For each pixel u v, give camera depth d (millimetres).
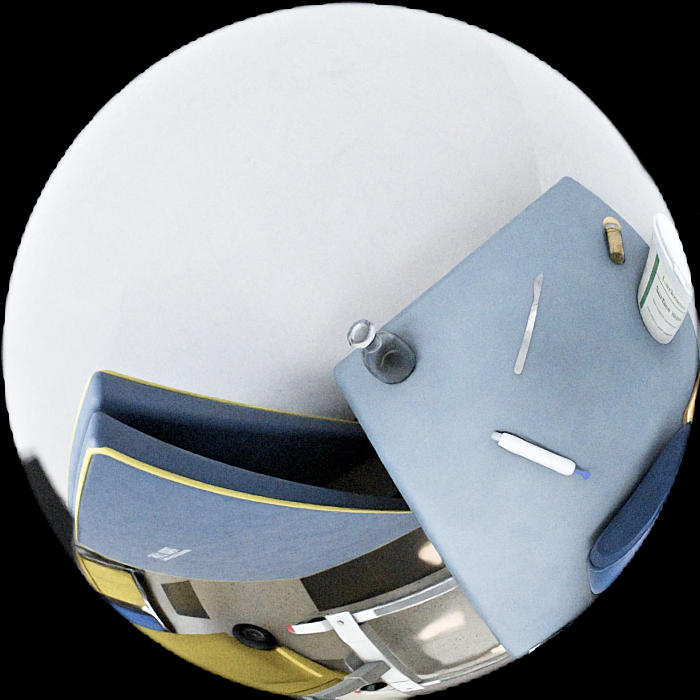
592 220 320
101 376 189
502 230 405
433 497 328
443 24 140
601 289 294
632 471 193
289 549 463
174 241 320
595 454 241
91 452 146
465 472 321
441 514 314
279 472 564
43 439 334
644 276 210
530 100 291
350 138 325
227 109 224
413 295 627
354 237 457
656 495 90
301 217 391
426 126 344
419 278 596
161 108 170
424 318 420
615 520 164
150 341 402
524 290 359
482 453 320
